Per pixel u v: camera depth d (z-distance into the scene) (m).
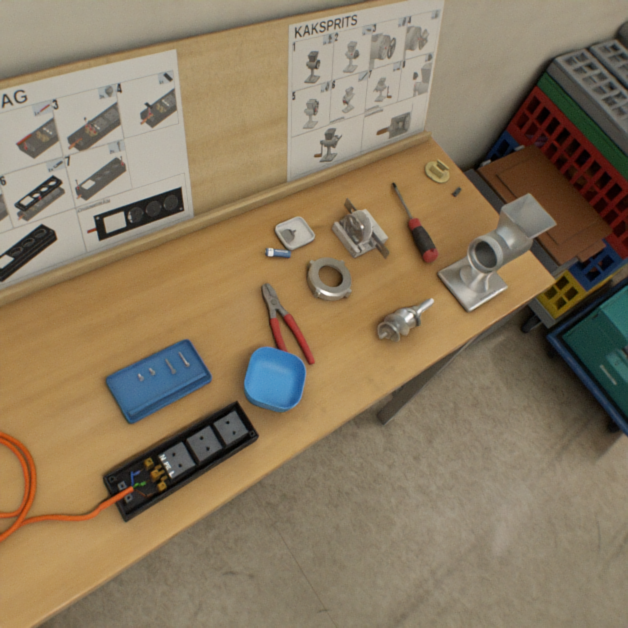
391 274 1.237
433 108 1.723
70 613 1.542
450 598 1.840
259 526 1.785
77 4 0.810
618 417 2.161
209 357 1.031
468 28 1.488
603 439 2.298
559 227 1.862
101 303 1.024
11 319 0.967
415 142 1.442
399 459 2.017
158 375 0.988
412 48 1.296
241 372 1.034
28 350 0.951
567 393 2.358
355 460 1.971
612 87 1.961
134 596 1.605
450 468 2.055
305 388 1.054
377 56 1.242
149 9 0.889
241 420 0.989
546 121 2.015
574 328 2.202
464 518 1.981
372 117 1.328
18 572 0.800
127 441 0.926
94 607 1.565
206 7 0.951
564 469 2.183
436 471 2.035
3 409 0.897
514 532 2.007
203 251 1.134
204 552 1.708
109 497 0.880
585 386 2.401
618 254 1.992
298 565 1.762
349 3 1.149
